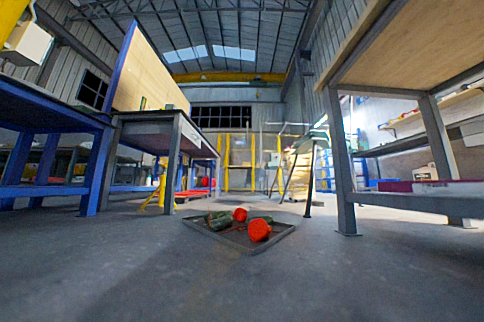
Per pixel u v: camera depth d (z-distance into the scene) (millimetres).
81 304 177
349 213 500
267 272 281
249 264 314
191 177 2512
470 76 477
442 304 175
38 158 2369
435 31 366
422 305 177
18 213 661
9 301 167
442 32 367
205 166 3347
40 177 874
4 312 151
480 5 296
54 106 542
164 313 176
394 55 457
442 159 561
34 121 705
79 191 652
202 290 225
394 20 351
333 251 367
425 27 359
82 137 4741
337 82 568
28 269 238
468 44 391
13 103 531
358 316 170
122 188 1152
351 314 174
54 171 2224
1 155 2119
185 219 710
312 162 968
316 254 355
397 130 2151
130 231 502
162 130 999
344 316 171
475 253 302
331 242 430
